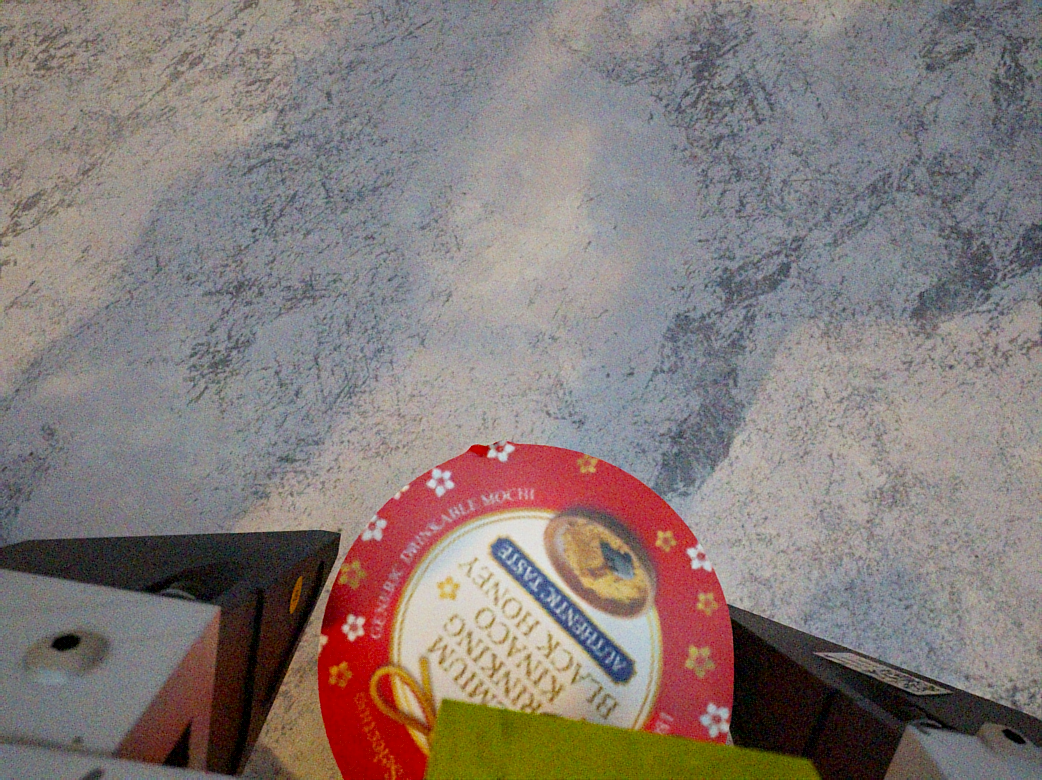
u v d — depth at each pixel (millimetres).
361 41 294
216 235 266
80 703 55
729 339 247
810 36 288
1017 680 209
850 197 263
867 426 235
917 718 82
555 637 114
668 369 244
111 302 258
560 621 115
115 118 284
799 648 109
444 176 271
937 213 260
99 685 57
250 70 290
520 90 283
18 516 233
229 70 291
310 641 218
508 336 249
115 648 62
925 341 244
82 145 281
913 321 247
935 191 263
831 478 230
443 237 263
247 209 269
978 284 251
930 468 230
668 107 279
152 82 290
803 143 272
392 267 259
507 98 282
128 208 271
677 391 241
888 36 287
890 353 243
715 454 234
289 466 236
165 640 64
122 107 286
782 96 279
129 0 304
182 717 65
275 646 98
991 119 273
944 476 229
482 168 272
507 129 277
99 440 241
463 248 261
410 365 247
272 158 276
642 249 259
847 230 259
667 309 251
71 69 293
